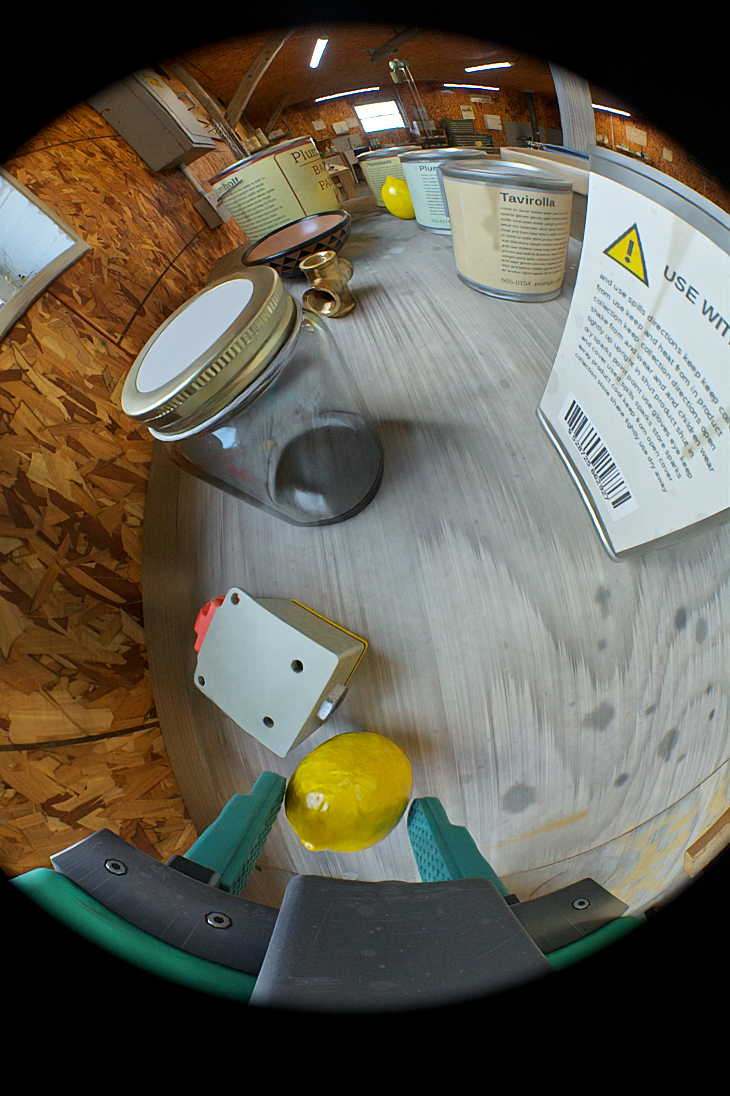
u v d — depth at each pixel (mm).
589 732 98
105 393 218
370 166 221
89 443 198
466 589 147
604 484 110
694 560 97
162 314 309
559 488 143
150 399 69
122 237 195
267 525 197
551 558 136
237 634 130
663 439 61
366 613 161
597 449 107
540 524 143
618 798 68
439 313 204
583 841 62
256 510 203
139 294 257
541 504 145
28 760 56
